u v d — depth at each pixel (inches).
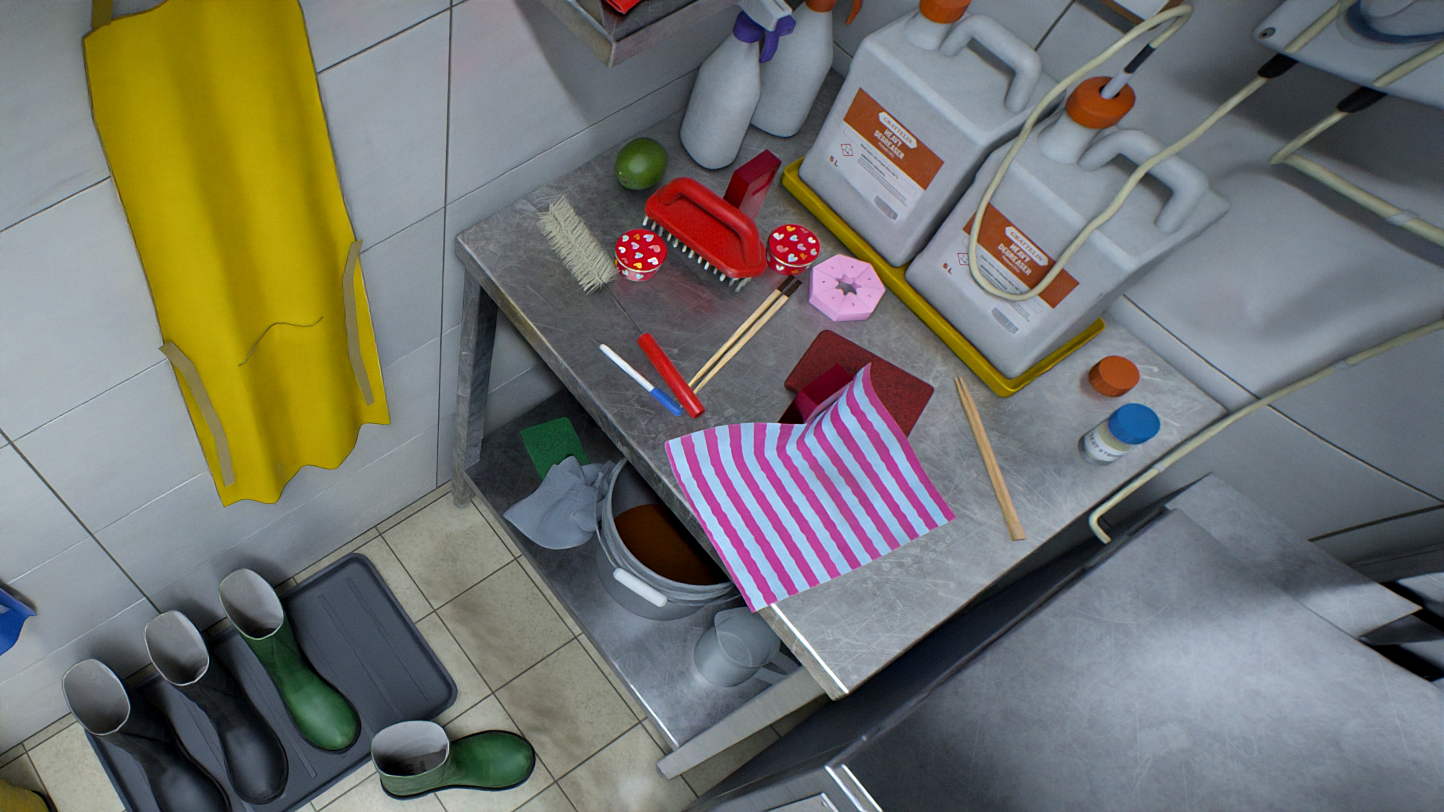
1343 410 42.84
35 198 34.80
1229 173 41.10
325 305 47.05
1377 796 36.88
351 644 77.34
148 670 77.16
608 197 51.15
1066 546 58.63
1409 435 42.02
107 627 67.21
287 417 55.49
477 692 76.00
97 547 57.47
